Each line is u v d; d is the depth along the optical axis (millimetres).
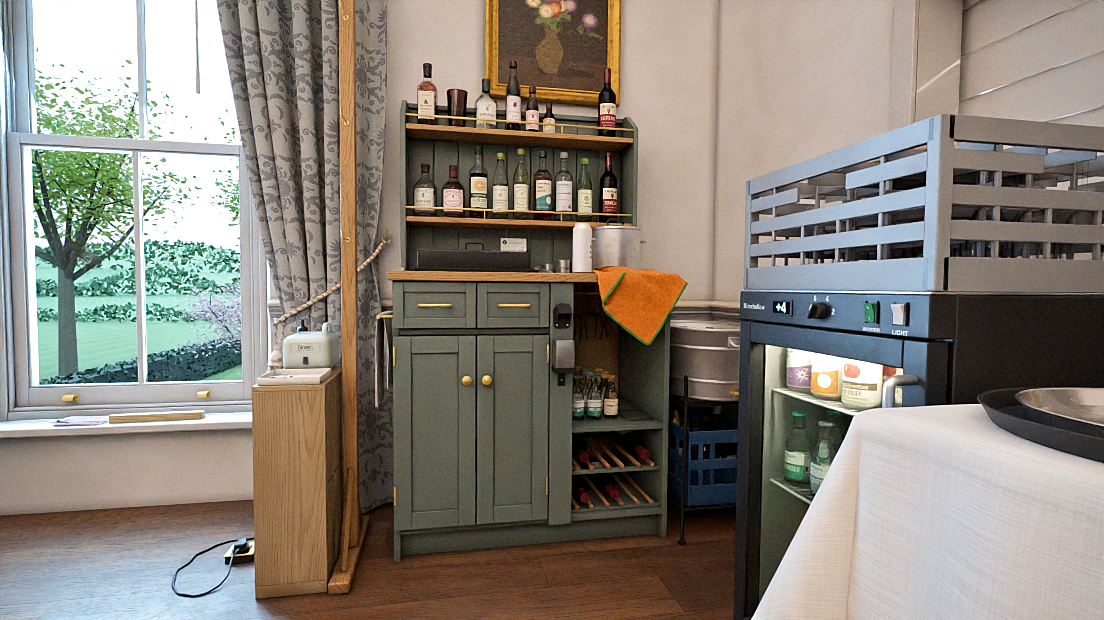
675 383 2021
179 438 2206
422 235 2222
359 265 2122
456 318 1745
